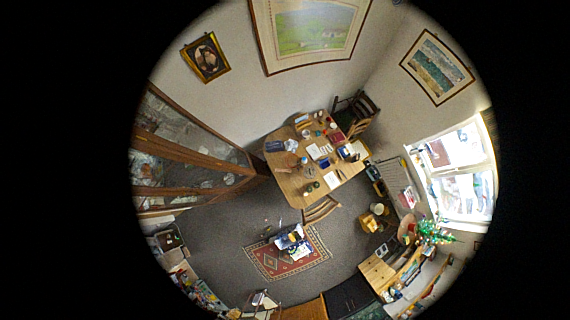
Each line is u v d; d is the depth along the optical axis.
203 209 1.370
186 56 0.144
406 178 1.166
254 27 0.222
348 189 1.773
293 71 0.585
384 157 1.532
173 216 1.139
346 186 1.782
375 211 1.679
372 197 1.782
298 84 0.720
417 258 0.873
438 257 0.743
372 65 0.825
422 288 0.506
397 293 0.658
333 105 1.208
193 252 1.053
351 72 0.836
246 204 1.530
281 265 1.330
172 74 0.151
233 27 0.180
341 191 1.753
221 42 0.208
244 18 0.168
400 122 1.005
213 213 1.392
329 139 1.135
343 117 1.550
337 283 1.308
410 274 0.788
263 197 1.595
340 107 1.462
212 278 0.966
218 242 1.265
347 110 1.572
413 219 1.158
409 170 1.170
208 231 1.281
